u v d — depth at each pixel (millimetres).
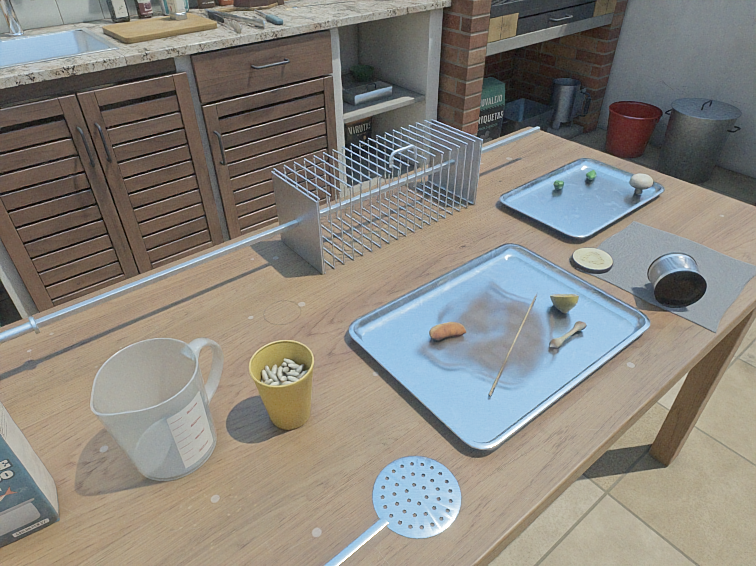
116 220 1888
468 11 2330
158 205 1966
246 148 2084
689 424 1383
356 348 815
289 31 1954
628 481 1465
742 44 2717
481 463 653
